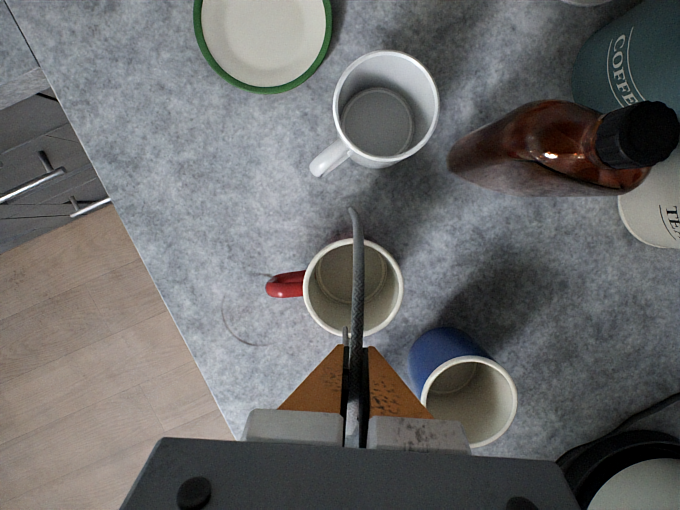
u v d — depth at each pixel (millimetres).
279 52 388
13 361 1370
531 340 436
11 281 1333
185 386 1391
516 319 433
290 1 382
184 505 73
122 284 1340
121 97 396
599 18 393
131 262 1331
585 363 441
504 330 434
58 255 1324
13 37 387
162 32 389
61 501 1441
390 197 413
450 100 401
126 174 406
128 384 1387
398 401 118
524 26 393
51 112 526
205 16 375
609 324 435
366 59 308
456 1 389
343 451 87
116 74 393
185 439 87
